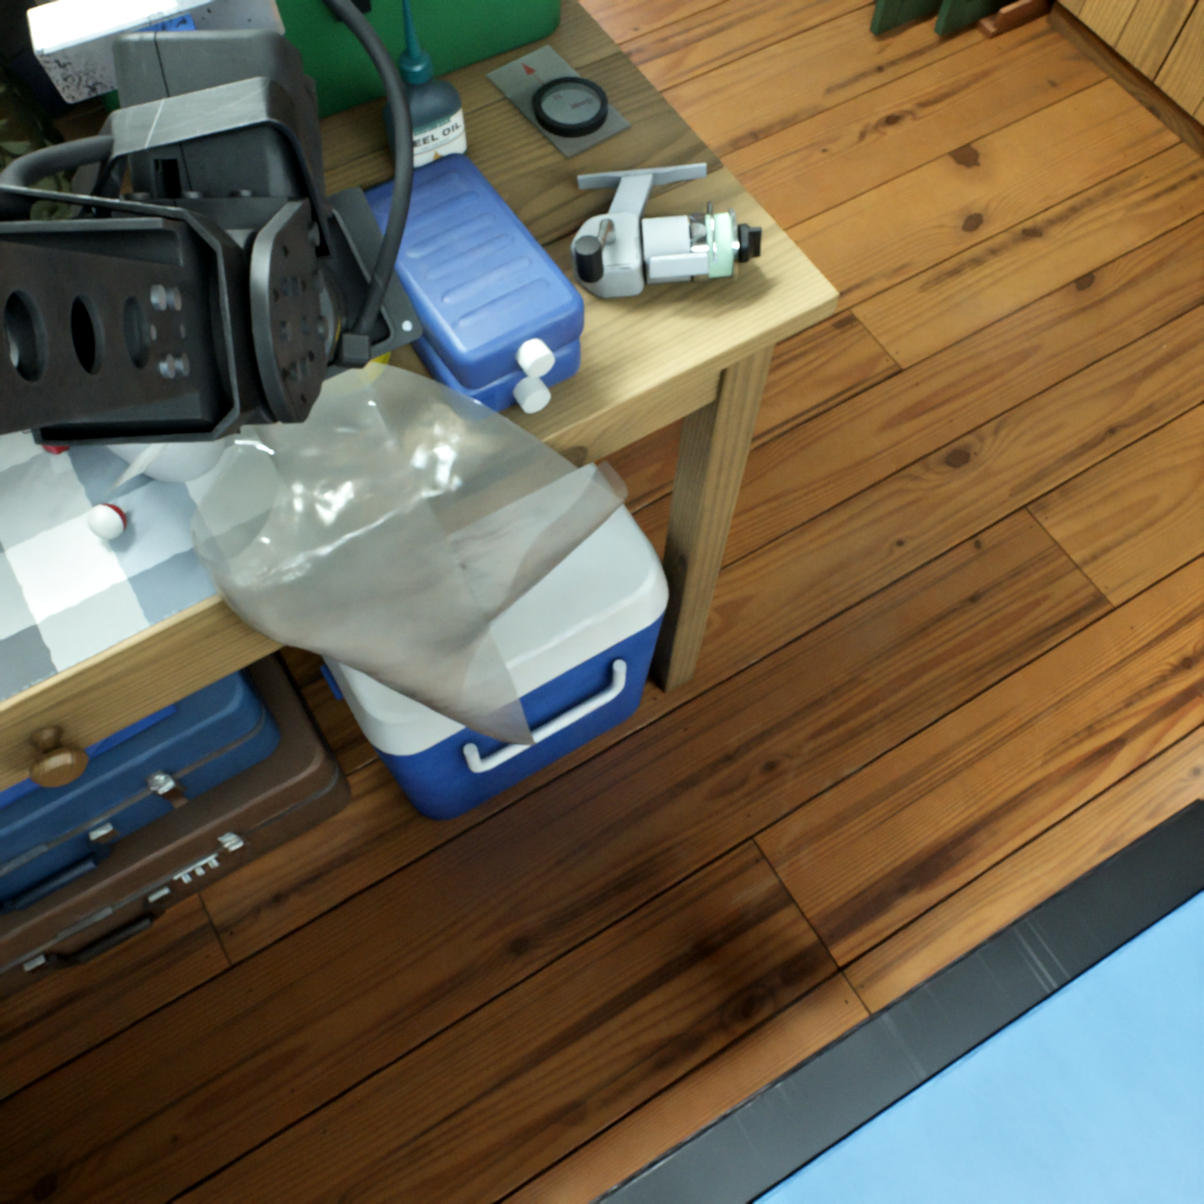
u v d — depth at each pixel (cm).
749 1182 43.5
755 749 140.7
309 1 74.3
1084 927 48.1
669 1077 123.8
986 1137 44.1
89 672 64.2
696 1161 43.8
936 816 137.3
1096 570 152.8
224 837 121.7
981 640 147.9
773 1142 44.2
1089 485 158.8
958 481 158.7
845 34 199.6
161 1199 117.7
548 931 130.5
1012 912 132.4
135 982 127.1
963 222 180.4
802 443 161.0
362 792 137.3
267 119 33.9
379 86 82.8
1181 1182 43.5
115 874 115.7
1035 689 144.9
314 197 36.6
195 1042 124.5
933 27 200.9
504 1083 123.2
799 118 190.1
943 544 154.1
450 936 130.0
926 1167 43.6
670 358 74.0
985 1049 45.5
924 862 134.7
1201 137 185.9
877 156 186.5
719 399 85.7
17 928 113.1
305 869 133.1
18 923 113.3
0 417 18.5
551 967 128.7
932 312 172.1
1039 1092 44.9
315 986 127.3
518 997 127.2
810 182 183.6
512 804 137.9
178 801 115.1
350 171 80.9
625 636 112.7
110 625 64.7
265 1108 121.7
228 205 35.1
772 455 160.0
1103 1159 43.9
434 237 69.2
